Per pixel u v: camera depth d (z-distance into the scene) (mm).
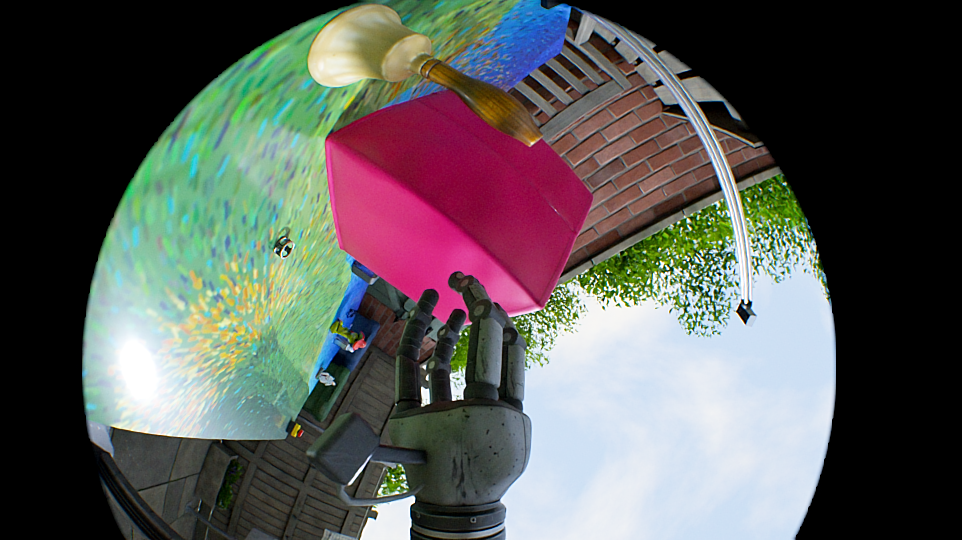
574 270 1056
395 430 128
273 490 1385
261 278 174
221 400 192
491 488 98
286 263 208
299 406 941
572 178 220
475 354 116
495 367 114
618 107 286
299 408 970
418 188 144
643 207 623
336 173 146
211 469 909
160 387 65
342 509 1745
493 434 98
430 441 105
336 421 78
